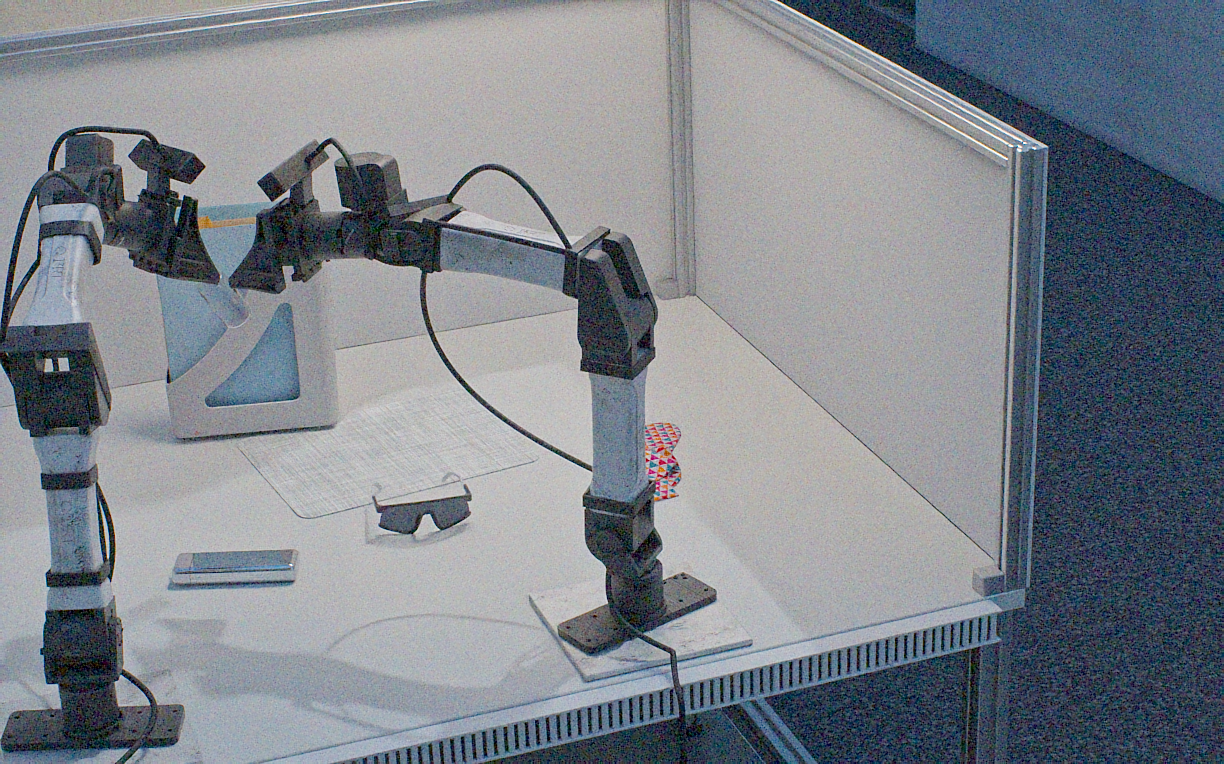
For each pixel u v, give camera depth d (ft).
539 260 8.238
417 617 8.880
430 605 8.966
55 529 7.895
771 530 9.452
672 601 8.800
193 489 10.017
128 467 10.253
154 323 11.064
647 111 11.582
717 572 9.131
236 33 10.677
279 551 9.262
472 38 11.104
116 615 8.129
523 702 8.270
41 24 10.843
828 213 10.136
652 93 11.555
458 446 10.317
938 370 9.335
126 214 8.526
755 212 10.969
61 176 7.832
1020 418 8.619
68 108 10.523
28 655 8.702
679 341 11.388
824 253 10.256
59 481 7.859
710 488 9.839
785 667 8.507
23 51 10.261
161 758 7.944
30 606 9.067
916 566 9.112
